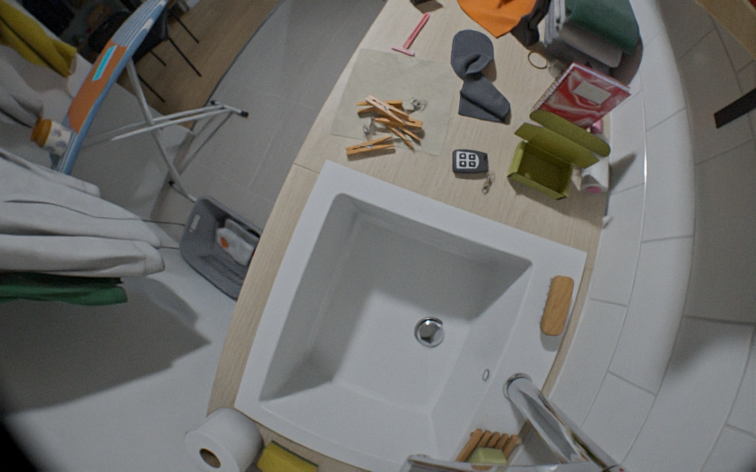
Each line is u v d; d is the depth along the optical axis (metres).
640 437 0.121
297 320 0.398
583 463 0.105
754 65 0.123
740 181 0.143
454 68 0.491
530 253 0.376
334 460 0.276
